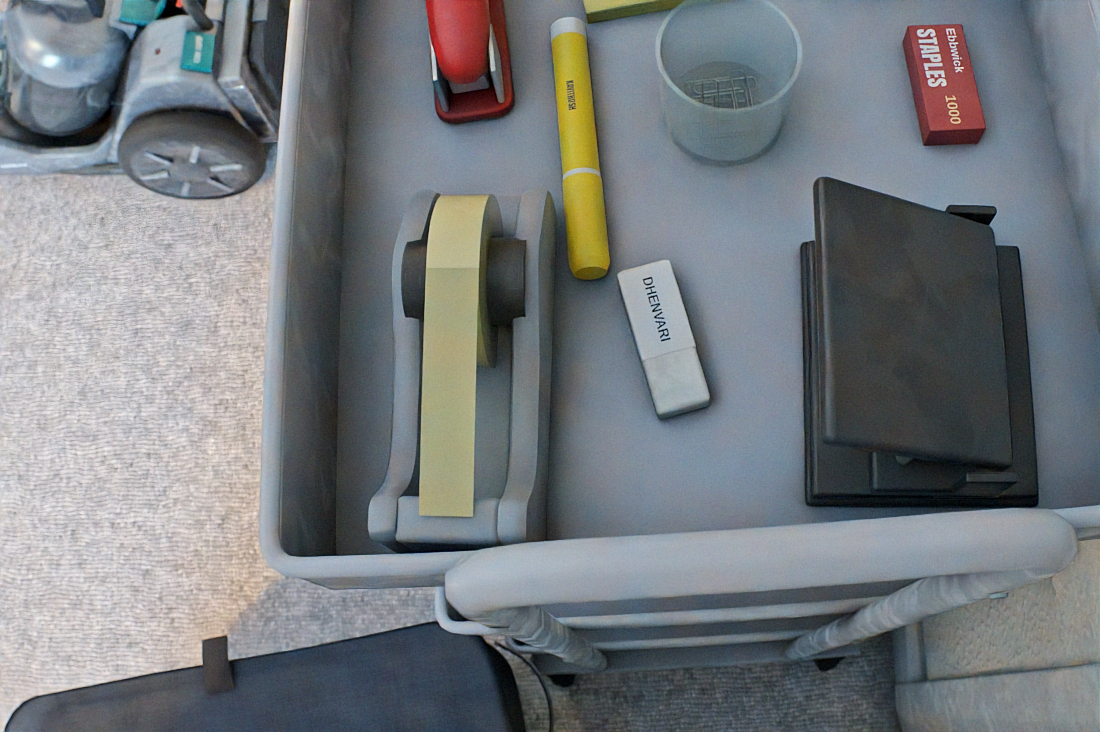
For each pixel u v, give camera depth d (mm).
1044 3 446
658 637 984
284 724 782
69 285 1260
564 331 447
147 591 1134
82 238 1279
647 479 425
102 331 1236
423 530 371
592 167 453
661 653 984
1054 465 409
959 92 448
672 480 424
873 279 366
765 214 454
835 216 367
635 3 483
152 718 794
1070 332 425
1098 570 559
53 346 1237
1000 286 422
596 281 452
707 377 435
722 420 429
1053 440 412
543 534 411
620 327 445
